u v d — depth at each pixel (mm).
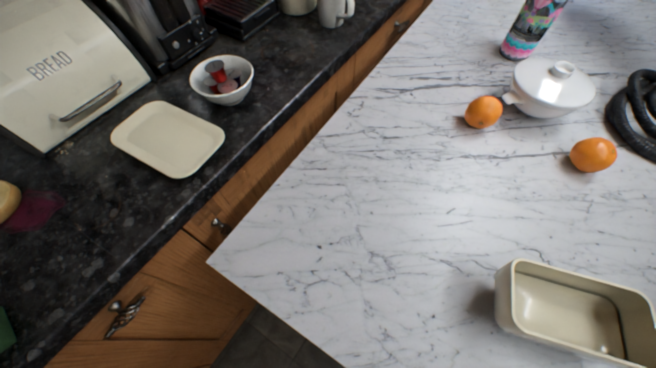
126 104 526
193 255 539
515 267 349
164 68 554
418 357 337
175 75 567
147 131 483
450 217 430
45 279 364
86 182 439
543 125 522
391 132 518
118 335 478
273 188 459
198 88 495
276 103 523
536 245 406
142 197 424
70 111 466
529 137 508
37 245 387
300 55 596
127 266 378
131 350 520
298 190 457
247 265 396
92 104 457
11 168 454
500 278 334
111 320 436
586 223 423
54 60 436
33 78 424
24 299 352
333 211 437
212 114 511
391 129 521
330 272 390
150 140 472
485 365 333
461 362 334
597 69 601
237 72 514
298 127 645
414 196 449
